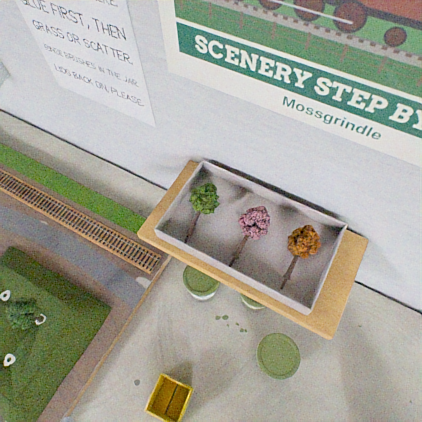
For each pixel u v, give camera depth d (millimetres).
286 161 466
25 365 524
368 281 623
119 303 598
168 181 713
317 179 463
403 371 560
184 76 430
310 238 455
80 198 703
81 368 550
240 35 341
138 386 557
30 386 513
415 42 267
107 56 476
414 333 588
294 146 434
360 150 384
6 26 549
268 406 540
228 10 326
